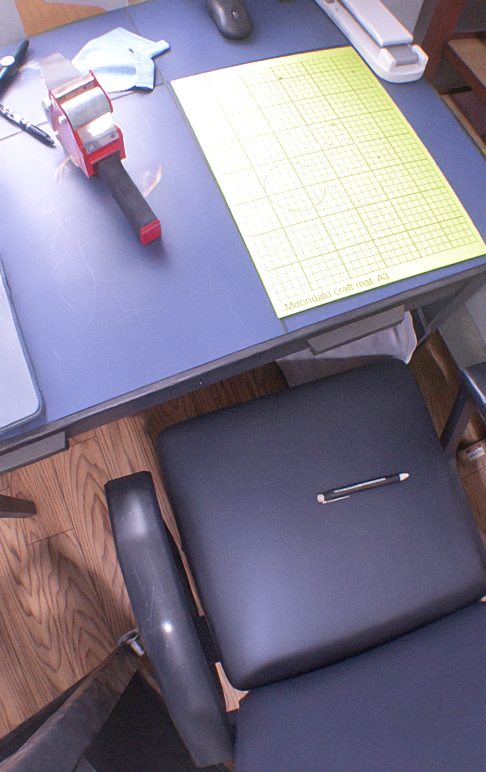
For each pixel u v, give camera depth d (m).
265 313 0.562
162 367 0.546
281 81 0.650
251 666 0.663
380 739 0.419
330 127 0.629
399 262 0.577
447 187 0.608
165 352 0.550
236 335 0.556
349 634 0.672
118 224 0.590
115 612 1.160
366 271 0.574
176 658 0.528
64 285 0.570
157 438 0.761
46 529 1.206
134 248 0.582
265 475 0.725
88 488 1.233
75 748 0.525
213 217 0.593
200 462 0.732
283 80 0.651
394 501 0.716
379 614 0.678
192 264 0.577
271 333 0.556
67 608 1.160
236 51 0.671
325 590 0.686
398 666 0.569
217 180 0.604
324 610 0.679
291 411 0.753
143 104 0.641
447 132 0.637
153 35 0.681
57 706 0.926
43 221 0.592
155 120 0.633
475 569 0.698
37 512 1.216
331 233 0.586
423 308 0.854
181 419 1.278
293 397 0.764
